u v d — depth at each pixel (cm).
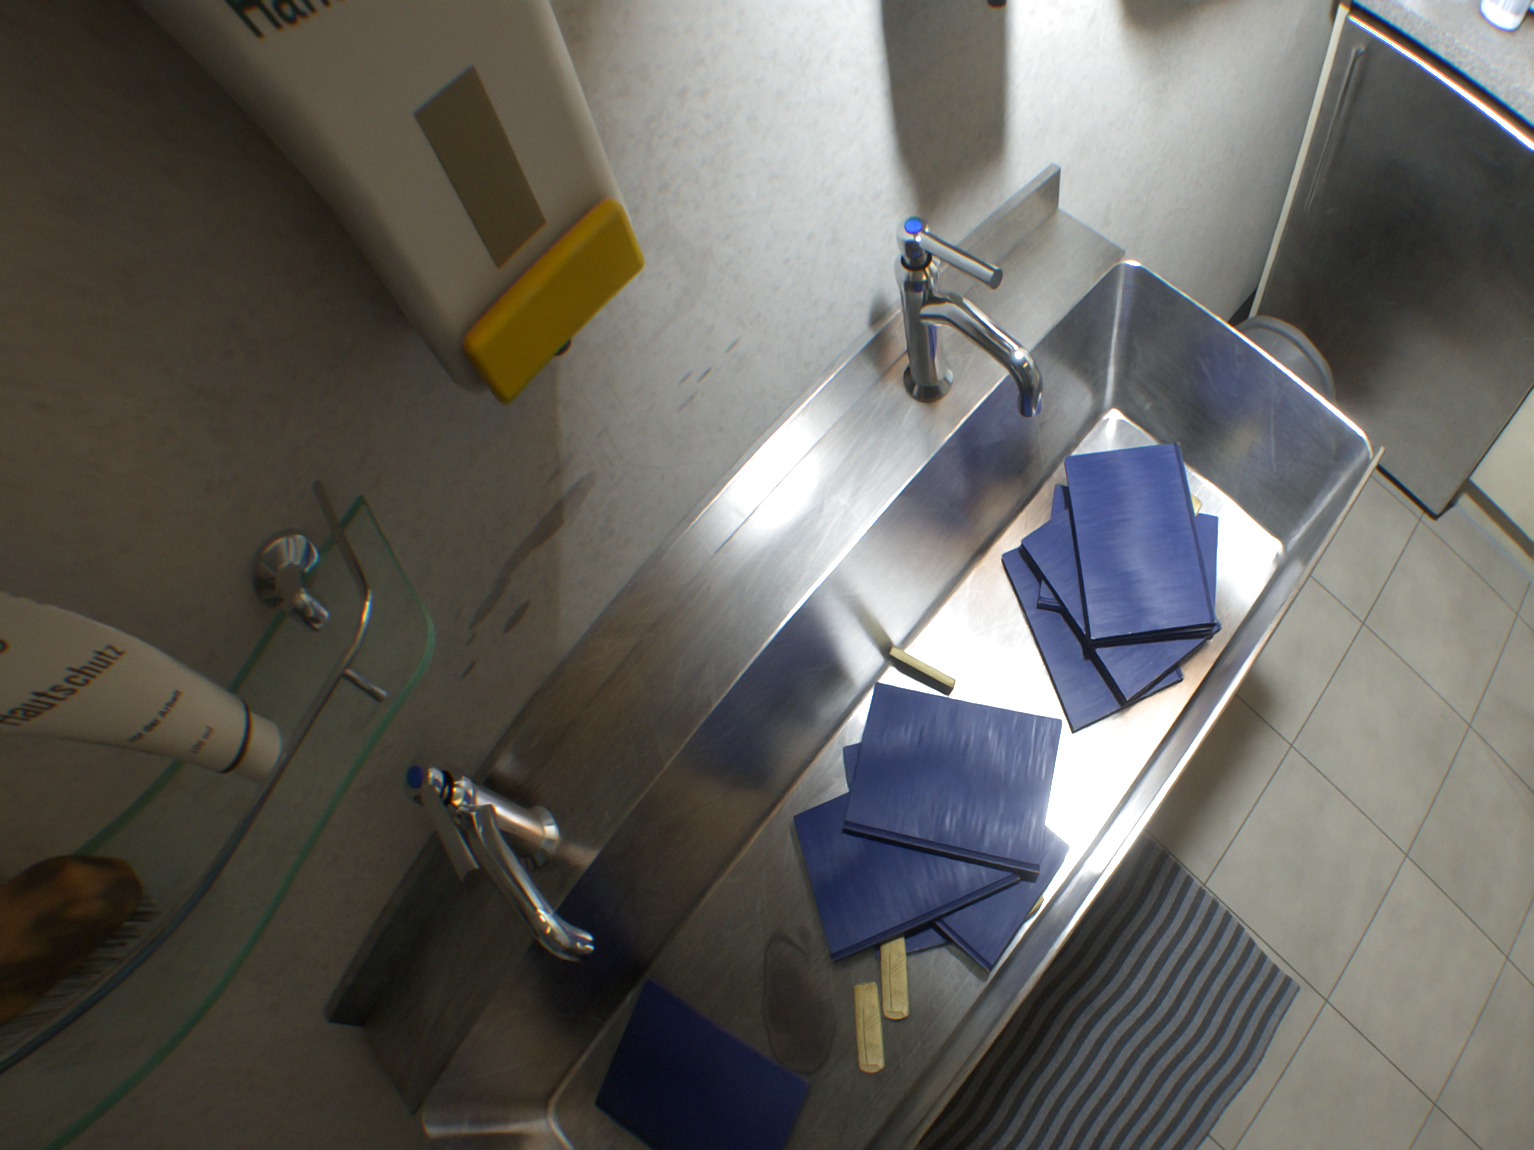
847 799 77.0
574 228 29.1
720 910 77.2
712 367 55.7
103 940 25.8
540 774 61.9
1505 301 111.0
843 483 69.2
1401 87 97.4
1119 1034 133.8
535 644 55.9
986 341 59.6
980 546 87.2
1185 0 72.1
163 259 22.3
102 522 24.5
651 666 64.5
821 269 58.8
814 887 75.0
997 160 67.7
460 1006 56.2
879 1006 74.1
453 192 23.4
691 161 42.5
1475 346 122.6
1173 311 77.9
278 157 23.0
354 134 18.9
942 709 77.6
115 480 24.2
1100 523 82.6
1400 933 138.3
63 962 25.2
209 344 24.3
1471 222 105.8
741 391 60.0
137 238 21.7
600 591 59.2
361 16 17.5
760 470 66.0
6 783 26.8
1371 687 152.0
